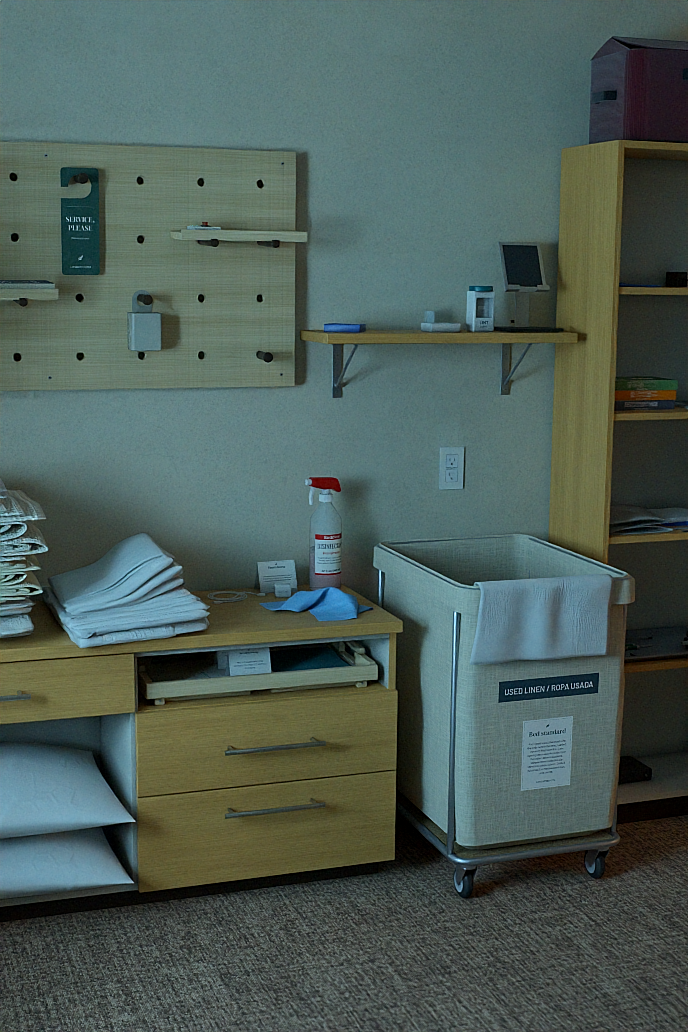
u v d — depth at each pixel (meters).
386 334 3.557
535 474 4.002
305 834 3.434
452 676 3.345
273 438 3.733
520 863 3.664
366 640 3.597
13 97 3.386
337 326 3.594
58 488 3.569
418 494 3.894
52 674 3.168
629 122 3.621
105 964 3.099
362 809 3.474
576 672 3.403
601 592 3.353
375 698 3.438
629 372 4.006
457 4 3.711
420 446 3.874
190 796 3.322
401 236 3.761
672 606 4.176
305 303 3.704
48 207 3.414
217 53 3.528
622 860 3.688
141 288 3.518
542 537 4.041
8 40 3.361
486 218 3.832
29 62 3.385
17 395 3.500
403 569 3.595
